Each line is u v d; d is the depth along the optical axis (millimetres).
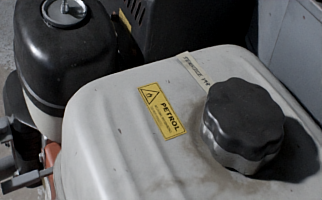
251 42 555
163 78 402
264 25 514
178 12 497
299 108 408
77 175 344
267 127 335
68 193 384
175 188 315
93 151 335
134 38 534
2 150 1012
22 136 554
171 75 407
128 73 405
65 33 468
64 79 448
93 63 457
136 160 330
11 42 1293
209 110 339
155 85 393
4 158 679
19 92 569
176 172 327
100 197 312
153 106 373
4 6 1415
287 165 351
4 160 675
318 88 435
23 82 485
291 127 383
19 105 554
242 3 549
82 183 335
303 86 454
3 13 1387
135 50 535
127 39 557
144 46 509
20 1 506
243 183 332
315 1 420
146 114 365
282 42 471
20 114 544
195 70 418
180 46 531
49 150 516
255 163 328
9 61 1232
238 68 431
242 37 693
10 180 466
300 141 372
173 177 322
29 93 477
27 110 548
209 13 526
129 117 360
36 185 620
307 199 329
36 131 558
